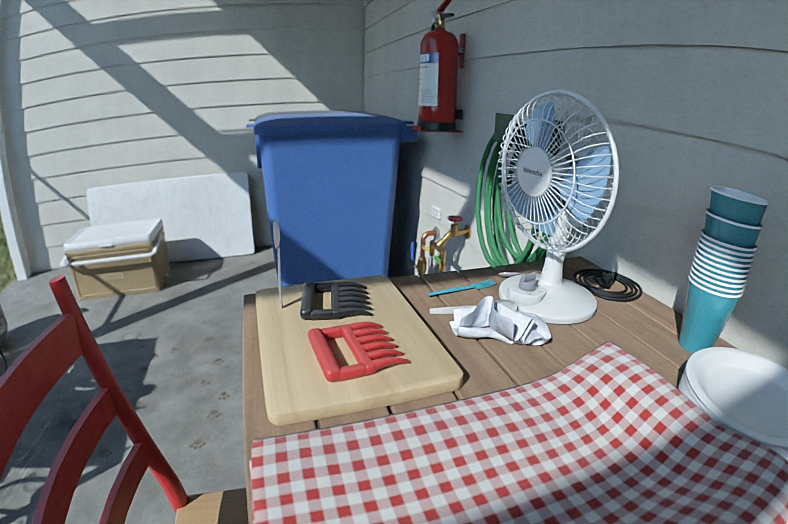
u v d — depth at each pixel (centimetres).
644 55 73.9
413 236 223.4
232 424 141.5
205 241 284.0
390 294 72.5
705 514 26.3
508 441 41.9
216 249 288.0
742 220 47.8
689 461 34.1
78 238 217.1
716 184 63.8
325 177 176.0
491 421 44.7
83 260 212.9
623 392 44.8
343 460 39.1
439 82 142.9
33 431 120.7
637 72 76.6
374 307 68.0
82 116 231.3
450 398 50.6
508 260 137.5
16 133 215.1
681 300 74.2
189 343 188.2
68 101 223.9
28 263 251.8
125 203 258.0
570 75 96.8
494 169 122.2
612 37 80.2
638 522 29.7
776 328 54.2
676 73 67.3
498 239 130.3
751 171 56.5
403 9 200.0
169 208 269.8
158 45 232.7
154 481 112.9
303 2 252.7
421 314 70.4
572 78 96.3
